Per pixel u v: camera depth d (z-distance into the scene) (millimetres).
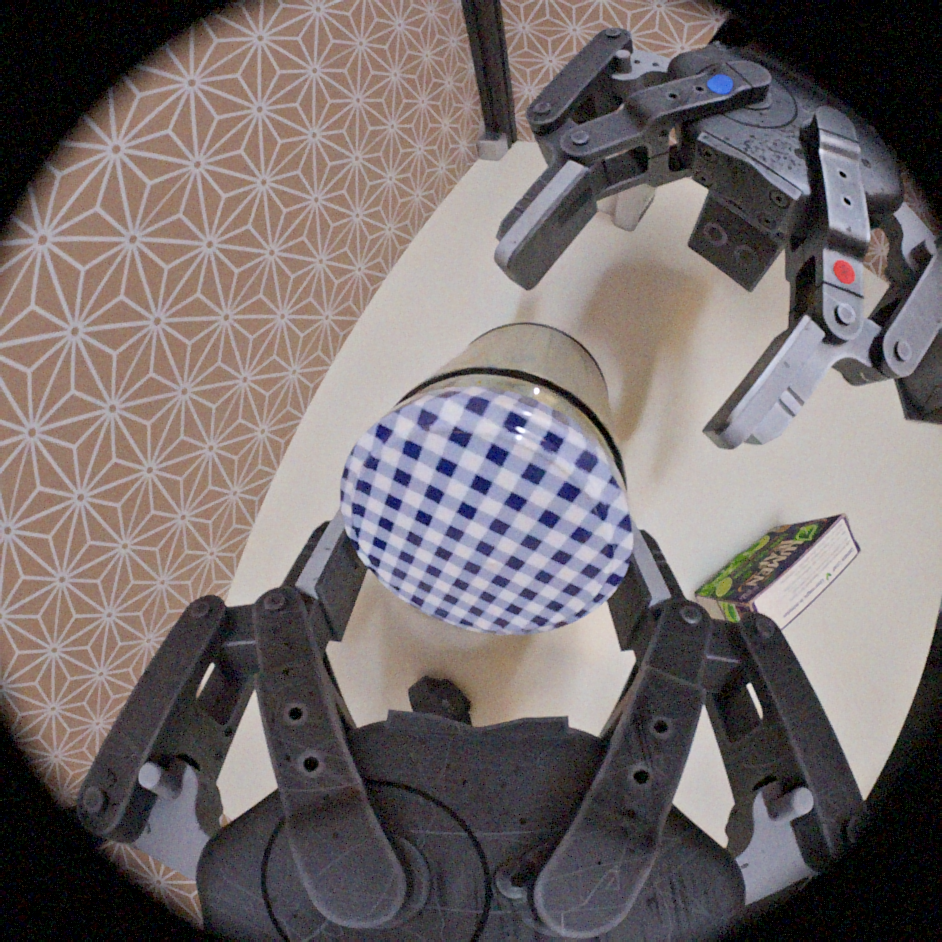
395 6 122
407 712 53
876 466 194
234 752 230
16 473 84
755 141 52
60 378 97
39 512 100
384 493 81
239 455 234
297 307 230
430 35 166
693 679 53
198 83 79
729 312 246
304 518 265
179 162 101
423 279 299
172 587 202
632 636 81
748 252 115
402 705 222
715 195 106
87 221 77
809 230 59
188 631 59
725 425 69
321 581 78
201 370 178
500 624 96
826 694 166
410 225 299
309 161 170
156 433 163
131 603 168
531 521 75
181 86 73
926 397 168
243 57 86
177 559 202
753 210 69
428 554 88
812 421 214
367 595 244
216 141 110
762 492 213
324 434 278
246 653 66
